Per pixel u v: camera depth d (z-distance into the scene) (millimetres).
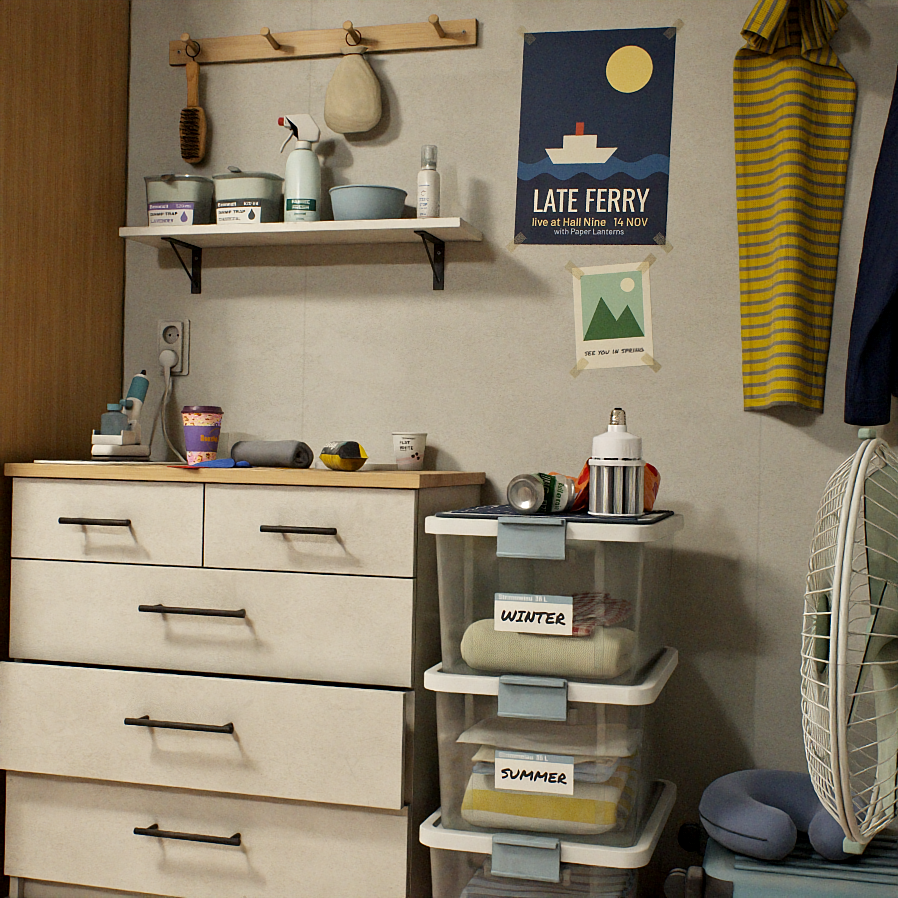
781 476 2443
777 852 1989
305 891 2229
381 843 2192
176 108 2795
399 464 2561
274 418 2728
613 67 2534
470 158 2613
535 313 2575
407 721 2201
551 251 2567
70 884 2400
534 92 2577
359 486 2196
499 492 2593
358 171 2679
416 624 2198
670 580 2499
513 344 2587
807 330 2394
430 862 2309
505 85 2594
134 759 2276
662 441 2505
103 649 2339
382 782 2150
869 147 2403
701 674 2482
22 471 2375
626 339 2524
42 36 2508
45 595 2372
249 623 2260
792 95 2384
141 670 2698
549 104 2568
